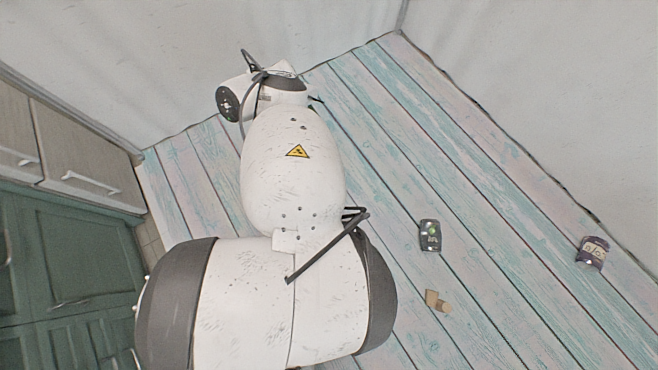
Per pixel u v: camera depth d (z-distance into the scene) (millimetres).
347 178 825
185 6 584
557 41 631
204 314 143
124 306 1154
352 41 1010
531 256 732
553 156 790
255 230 761
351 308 174
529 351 643
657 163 581
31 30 472
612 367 628
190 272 151
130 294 1227
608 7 521
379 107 932
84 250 1128
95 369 884
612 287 700
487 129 897
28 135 1057
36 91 538
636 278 708
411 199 798
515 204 792
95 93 628
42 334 793
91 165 1343
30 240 920
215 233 758
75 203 1184
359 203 793
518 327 664
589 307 681
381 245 745
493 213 781
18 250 863
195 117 875
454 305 684
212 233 758
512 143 876
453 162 847
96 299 1041
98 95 636
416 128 898
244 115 428
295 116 219
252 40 755
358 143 875
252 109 424
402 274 714
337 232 198
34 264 887
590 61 593
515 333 659
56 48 516
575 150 723
